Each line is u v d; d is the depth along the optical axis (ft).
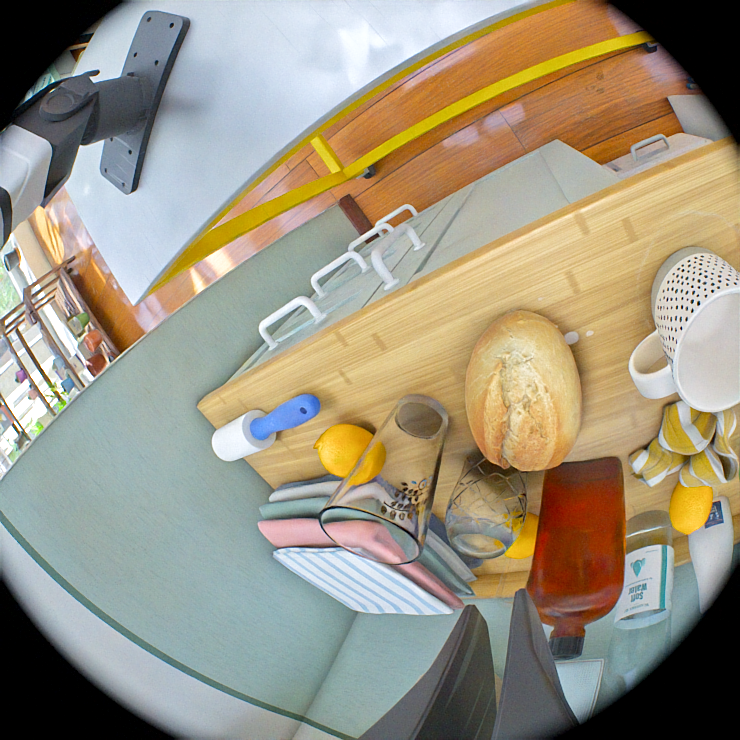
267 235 4.382
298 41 0.654
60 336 7.483
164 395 1.782
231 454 1.661
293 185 3.890
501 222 1.317
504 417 0.871
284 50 0.677
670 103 1.909
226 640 1.473
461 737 0.189
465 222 1.723
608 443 1.084
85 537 1.200
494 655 1.384
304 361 1.378
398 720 0.193
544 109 2.554
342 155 3.512
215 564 1.644
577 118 2.470
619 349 0.906
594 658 1.027
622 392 0.969
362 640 1.924
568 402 0.818
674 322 0.587
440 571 1.515
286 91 0.744
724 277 0.480
